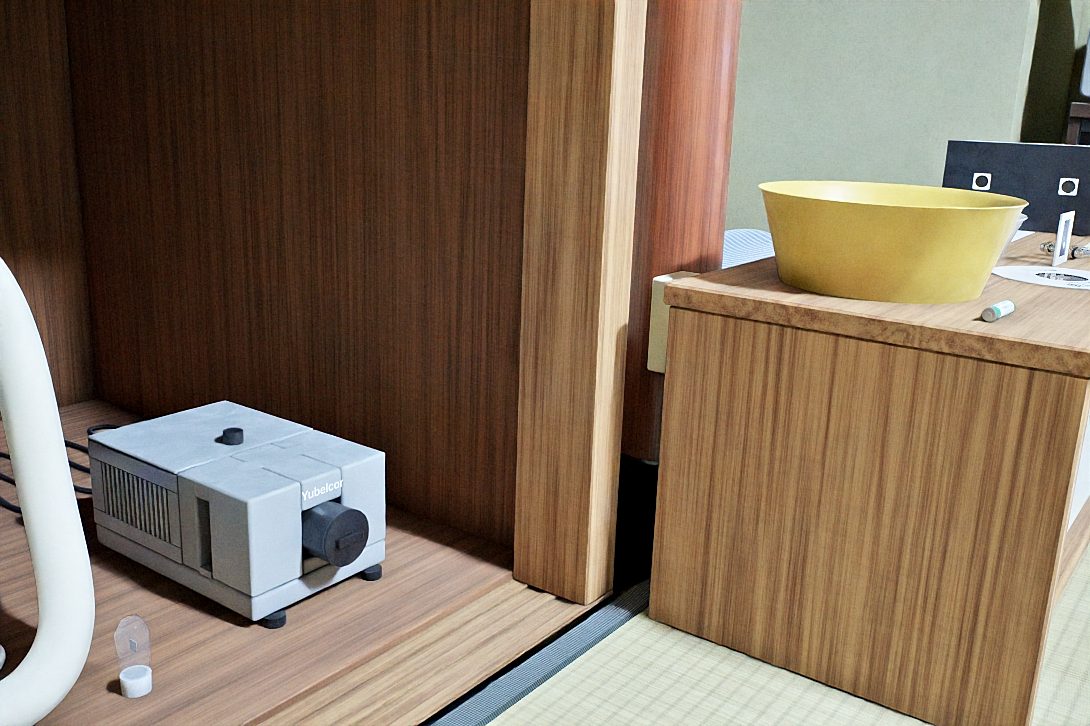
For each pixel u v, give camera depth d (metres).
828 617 0.814
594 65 0.812
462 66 0.942
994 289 0.869
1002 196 0.871
